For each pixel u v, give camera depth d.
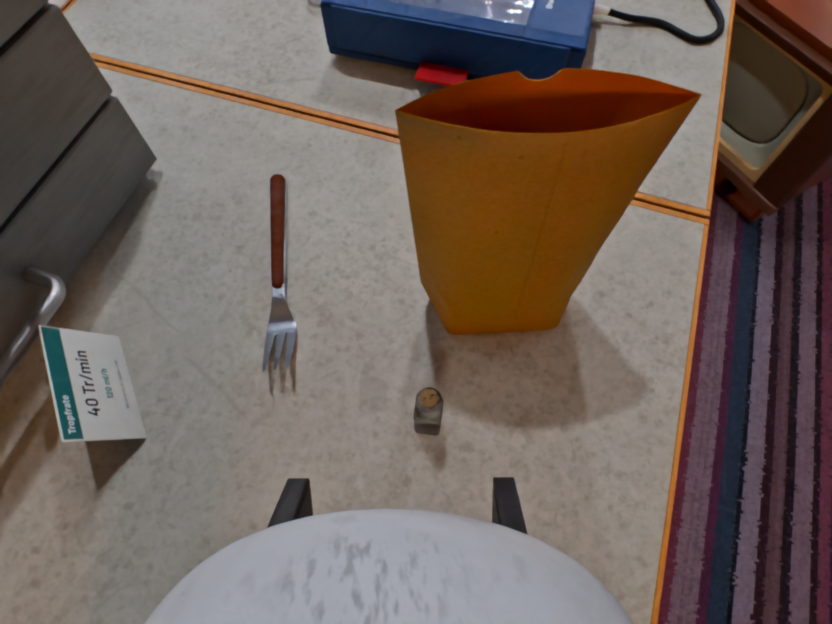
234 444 0.390
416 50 0.525
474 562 0.064
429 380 0.410
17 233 0.377
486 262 0.332
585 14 0.498
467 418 0.396
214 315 0.437
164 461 0.385
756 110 1.209
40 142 0.374
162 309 0.440
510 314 0.392
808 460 1.091
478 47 0.502
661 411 0.397
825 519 1.040
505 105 0.288
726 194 1.352
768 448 1.103
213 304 0.442
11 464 0.385
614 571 0.349
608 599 0.070
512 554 0.068
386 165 0.506
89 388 0.377
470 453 0.385
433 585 0.060
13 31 0.332
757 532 1.031
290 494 0.100
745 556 1.013
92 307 0.442
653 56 0.570
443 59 0.525
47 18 0.351
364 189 0.493
